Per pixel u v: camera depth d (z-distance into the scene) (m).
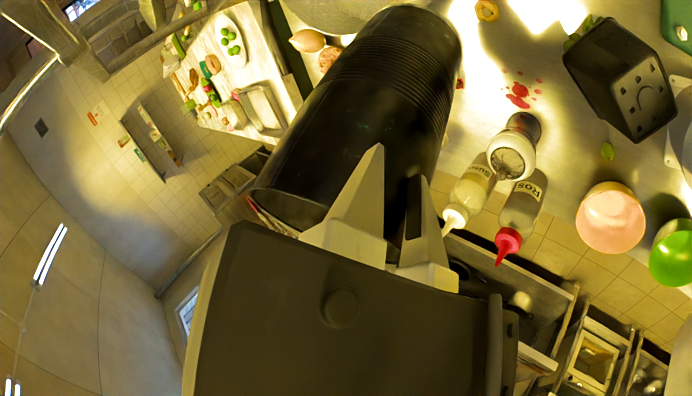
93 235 2.129
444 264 0.095
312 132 0.107
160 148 2.532
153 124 2.171
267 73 0.577
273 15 0.458
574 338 0.984
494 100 0.303
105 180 2.075
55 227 1.359
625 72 0.067
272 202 0.164
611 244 0.234
